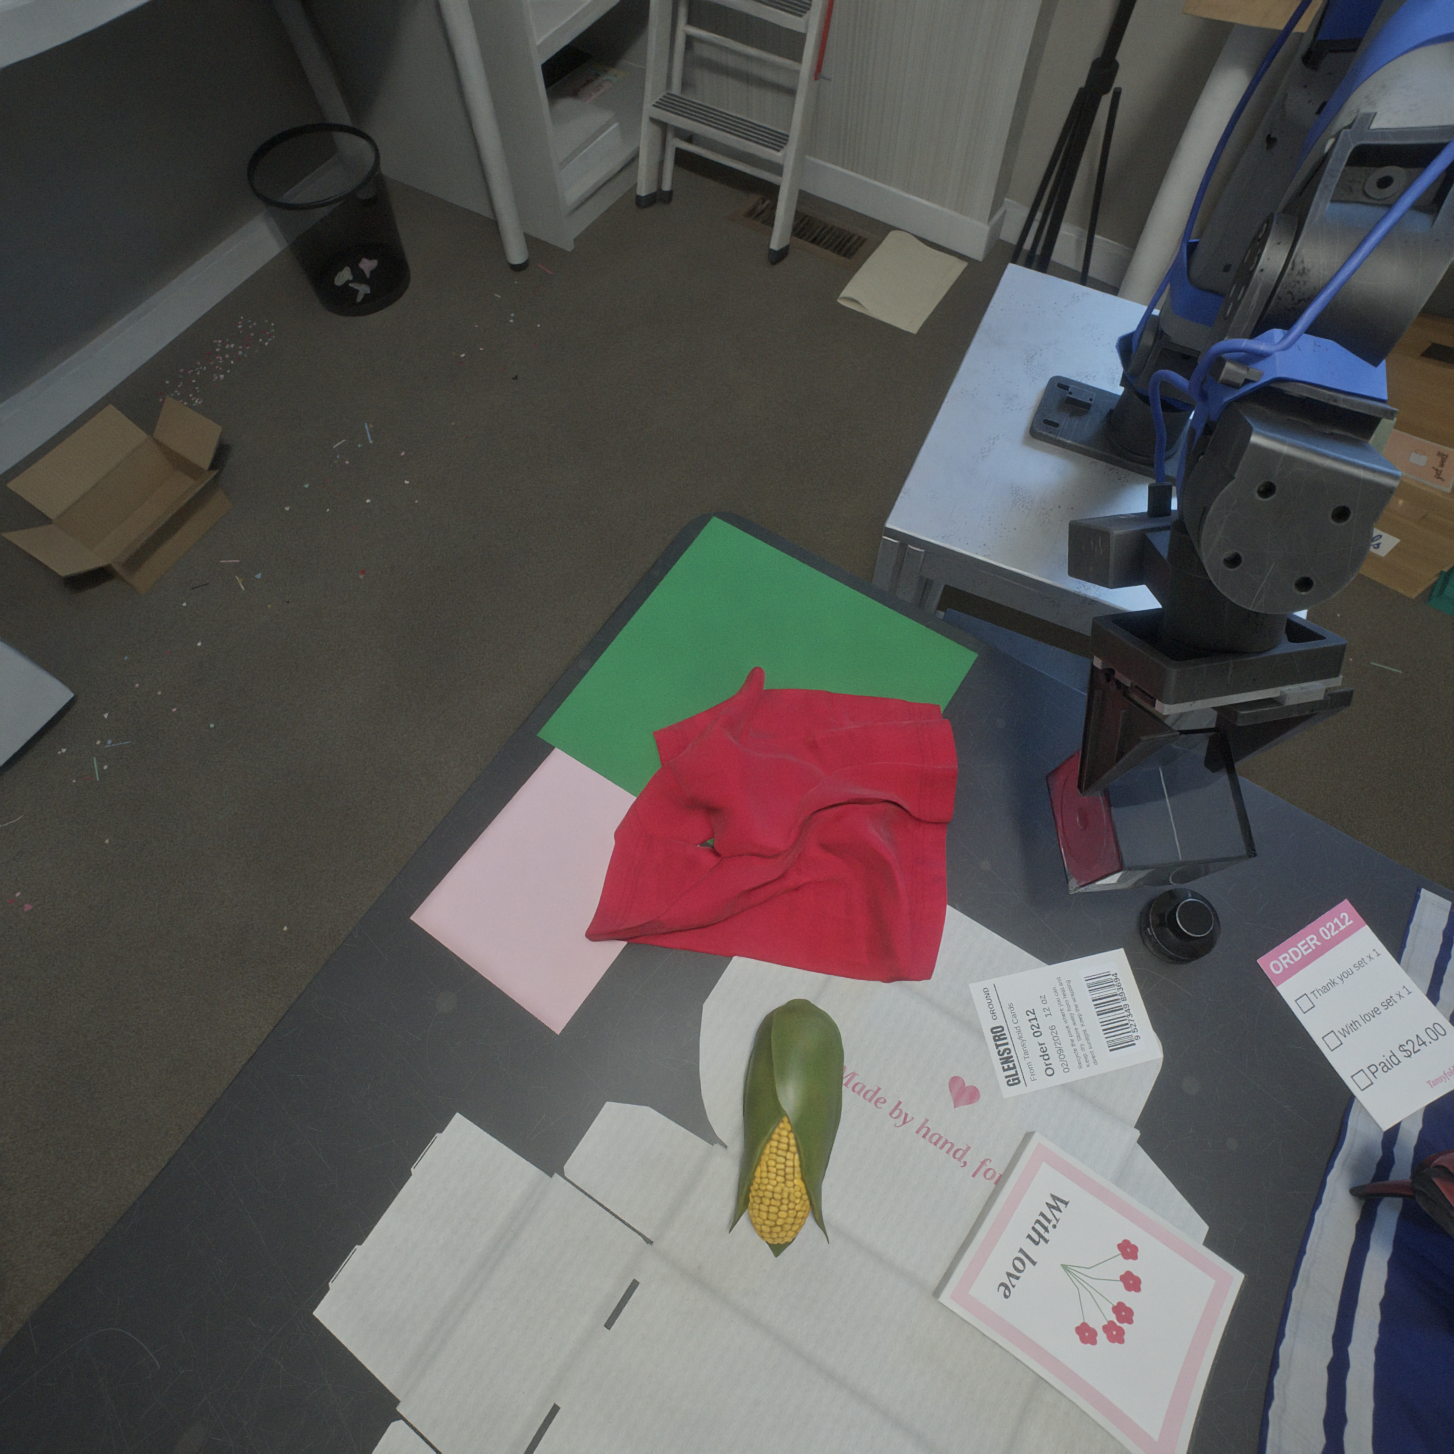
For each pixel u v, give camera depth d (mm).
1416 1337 543
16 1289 1211
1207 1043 613
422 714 1558
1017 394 840
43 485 1619
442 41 1751
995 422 826
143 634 1636
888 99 1836
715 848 643
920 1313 546
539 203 1970
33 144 1651
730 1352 539
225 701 1575
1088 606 757
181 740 1545
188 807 1493
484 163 1786
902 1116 595
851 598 767
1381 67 358
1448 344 1633
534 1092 608
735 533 797
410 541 1711
